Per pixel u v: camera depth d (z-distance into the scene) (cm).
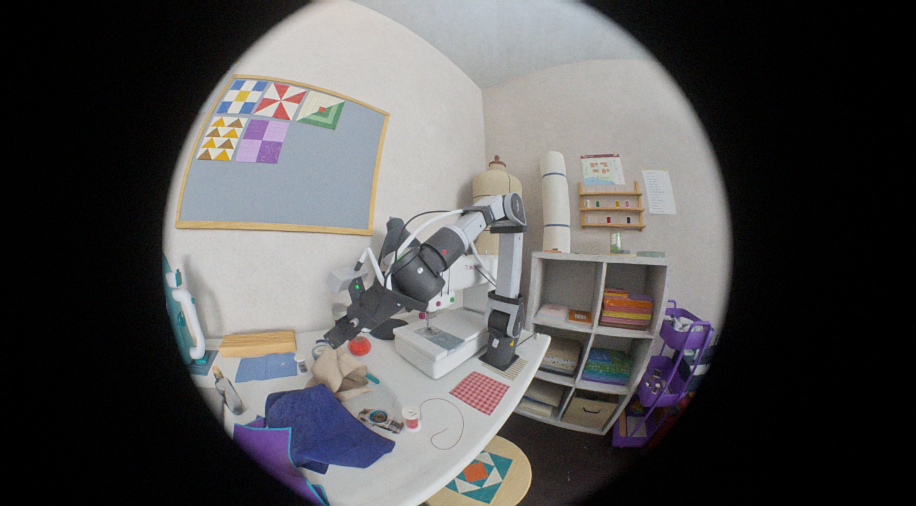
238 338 22.1
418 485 8.6
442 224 98.4
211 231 20.1
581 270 85.9
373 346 46.0
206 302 17.4
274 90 23.8
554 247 82.9
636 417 29.2
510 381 32.7
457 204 107.7
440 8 39.4
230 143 18.7
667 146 36.6
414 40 64.8
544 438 51.5
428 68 79.1
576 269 88.1
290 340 33.5
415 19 48.7
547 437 51.5
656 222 52.8
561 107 85.3
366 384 29.2
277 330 38.1
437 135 91.3
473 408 25.2
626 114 52.6
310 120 39.5
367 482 7.4
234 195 25.1
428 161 87.7
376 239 69.1
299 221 44.1
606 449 24.7
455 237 26.8
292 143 37.3
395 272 22.9
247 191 28.6
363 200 61.6
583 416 50.2
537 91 94.9
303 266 47.3
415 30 59.9
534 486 22.2
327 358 24.4
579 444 37.8
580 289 85.7
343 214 56.1
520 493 11.4
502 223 39.4
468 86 114.5
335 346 18.5
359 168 58.6
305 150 41.6
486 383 32.7
